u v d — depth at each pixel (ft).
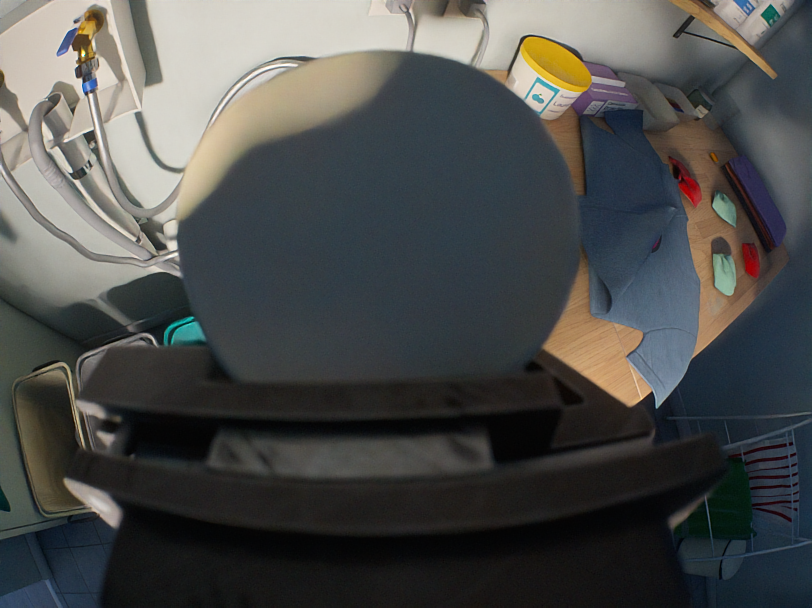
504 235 0.219
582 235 1.899
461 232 0.222
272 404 0.176
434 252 0.223
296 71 0.220
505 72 2.271
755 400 3.745
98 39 0.926
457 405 0.174
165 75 1.359
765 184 3.011
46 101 0.892
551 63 1.877
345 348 0.214
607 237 1.933
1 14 0.396
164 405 0.172
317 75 0.223
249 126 0.215
